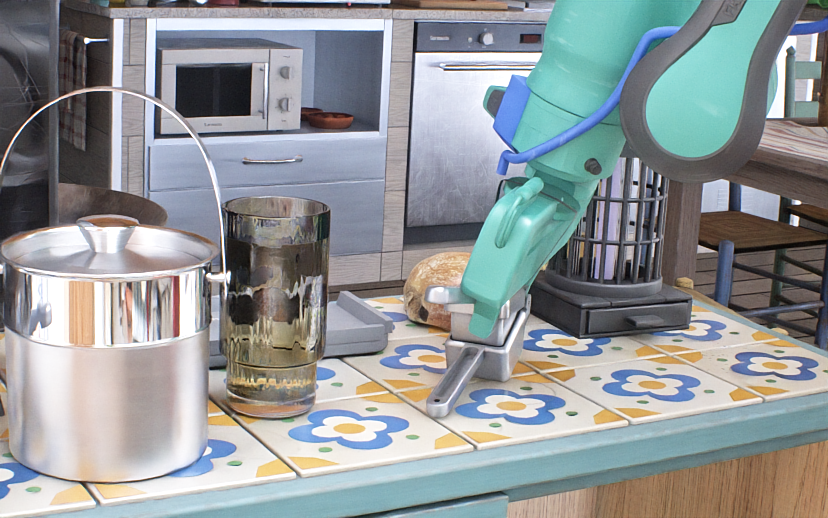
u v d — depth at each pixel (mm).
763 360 1251
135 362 895
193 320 921
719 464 1408
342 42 4829
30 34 1030
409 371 1176
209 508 899
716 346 1289
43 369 895
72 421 898
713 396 1148
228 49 4267
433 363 1198
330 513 944
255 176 4392
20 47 1029
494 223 1040
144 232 1006
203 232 4352
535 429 1056
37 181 1060
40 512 866
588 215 1295
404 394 1116
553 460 1027
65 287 876
